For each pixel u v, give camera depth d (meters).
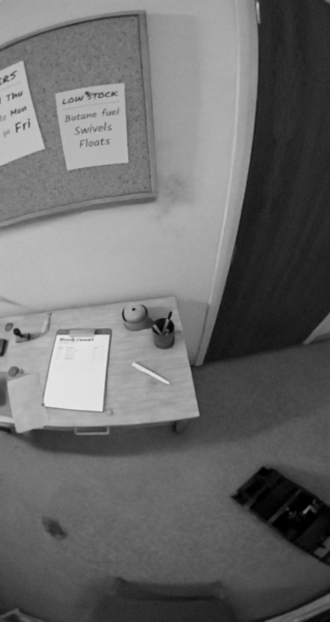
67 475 1.104
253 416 1.333
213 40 0.216
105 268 0.763
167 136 0.434
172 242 0.710
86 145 0.412
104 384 0.688
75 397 0.658
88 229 0.626
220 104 0.366
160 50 0.244
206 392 1.471
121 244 0.691
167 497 1.026
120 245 0.693
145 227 0.651
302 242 0.758
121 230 0.648
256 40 0.194
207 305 1.018
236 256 0.792
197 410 0.628
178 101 0.360
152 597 0.443
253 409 1.364
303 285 0.989
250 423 1.304
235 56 0.250
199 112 0.385
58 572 0.537
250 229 0.695
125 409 0.638
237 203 0.595
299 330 1.422
